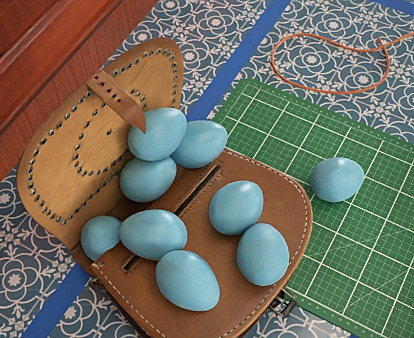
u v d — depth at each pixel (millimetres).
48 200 680
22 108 950
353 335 729
